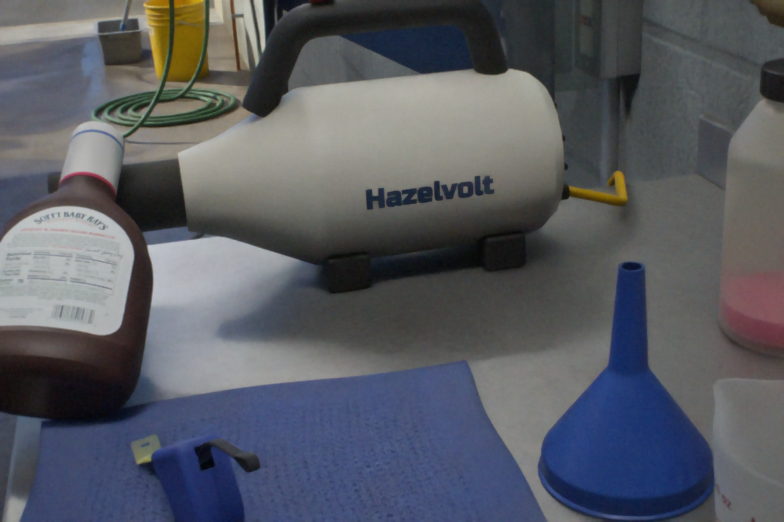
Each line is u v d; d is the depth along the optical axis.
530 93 0.904
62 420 0.733
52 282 0.726
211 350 0.823
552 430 0.655
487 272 0.929
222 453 0.588
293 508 0.631
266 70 0.874
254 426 0.716
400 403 0.733
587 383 0.750
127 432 0.715
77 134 0.847
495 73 0.916
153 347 0.832
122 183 0.872
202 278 0.948
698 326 0.819
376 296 0.896
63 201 0.784
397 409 0.726
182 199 0.879
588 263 0.936
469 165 0.878
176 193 0.878
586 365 0.773
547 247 0.973
